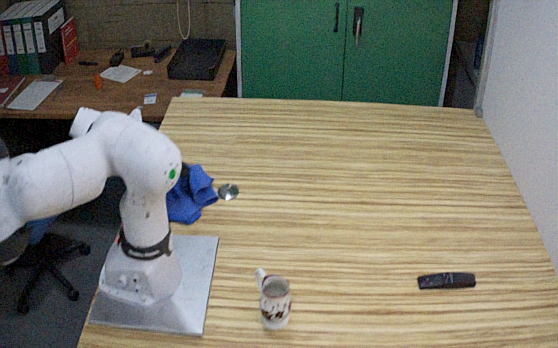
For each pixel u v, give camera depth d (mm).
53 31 2484
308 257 1284
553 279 1206
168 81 2396
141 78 2426
